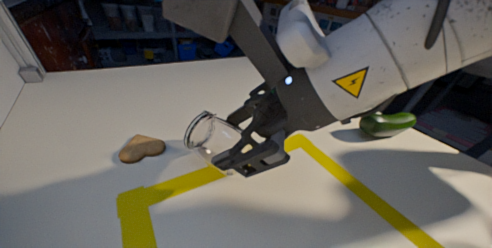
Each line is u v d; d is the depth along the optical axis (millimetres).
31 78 456
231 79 585
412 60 126
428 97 2616
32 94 423
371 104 155
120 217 231
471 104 2537
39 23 759
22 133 329
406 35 122
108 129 355
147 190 263
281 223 243
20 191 249
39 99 411
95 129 352
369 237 240
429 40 116
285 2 1793
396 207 278
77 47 1120
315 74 155
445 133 1261
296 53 125
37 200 241
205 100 471
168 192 263
